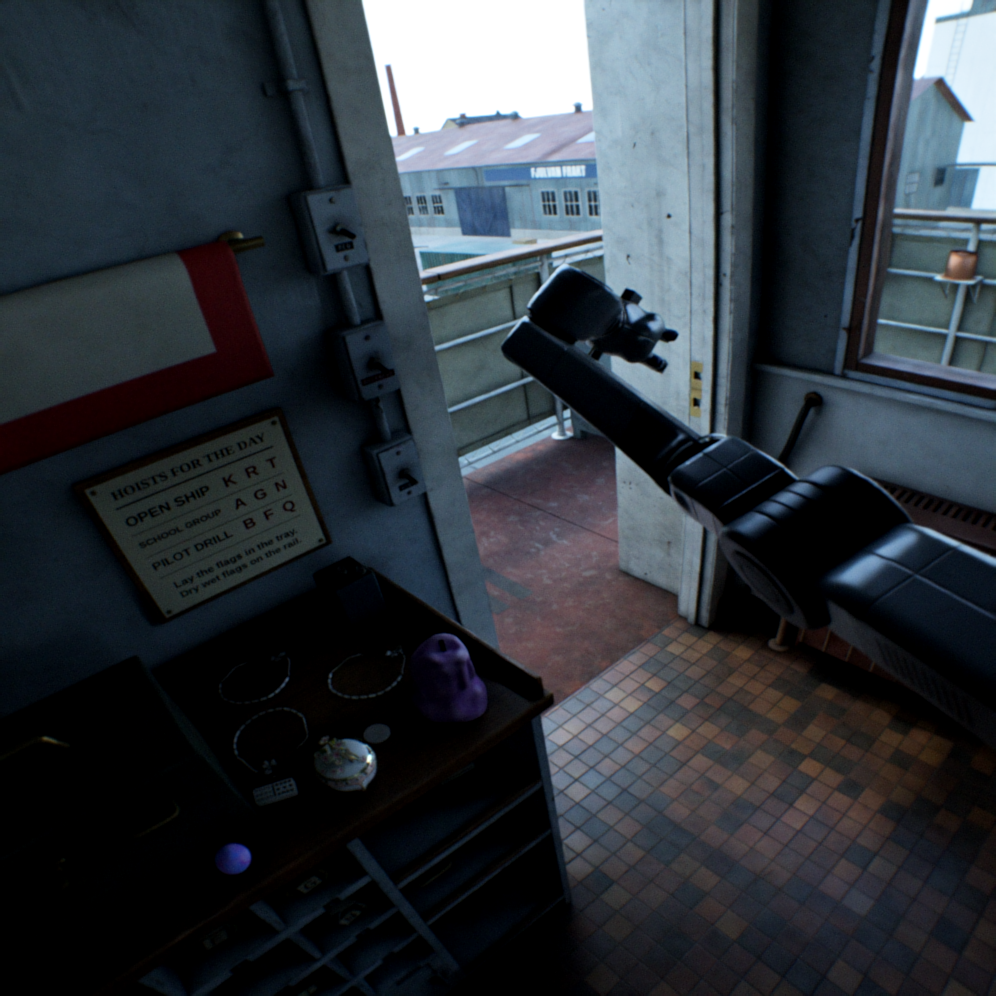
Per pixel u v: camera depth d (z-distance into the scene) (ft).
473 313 9.070
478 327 9.224
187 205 2.174
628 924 4.201
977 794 4.650
